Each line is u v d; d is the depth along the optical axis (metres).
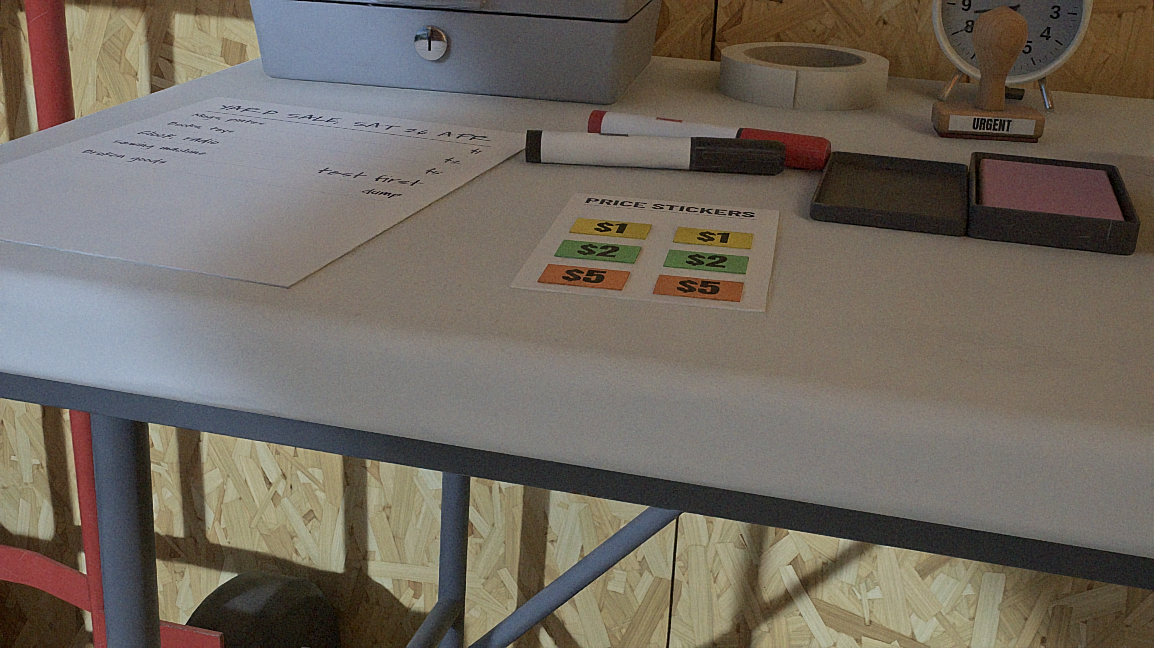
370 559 1.311
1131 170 0.744
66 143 0.708
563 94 0.850
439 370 0.476
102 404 0.572
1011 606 1.147
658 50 1.064
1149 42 0.967
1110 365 0.475
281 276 0.524
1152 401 0.446
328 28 0.861
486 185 0.663
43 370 0.525
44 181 0.635
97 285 0.513
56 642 1.462
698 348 0.474
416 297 0.511
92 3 1.184
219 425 0.560
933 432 0.436
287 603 1.195
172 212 0.597
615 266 0.552
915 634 1.180
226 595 1.184
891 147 0.773
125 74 1.199
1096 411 0.437
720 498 0.509
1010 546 0.484
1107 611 1.125
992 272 0.567
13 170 0.651
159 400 0.564
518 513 1.247
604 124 0.749
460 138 0.747
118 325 0.507
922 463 0.440
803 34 1.030
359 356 0.483
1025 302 0.533
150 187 0.632
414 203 0.625
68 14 1.194
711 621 1.232
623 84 0.863
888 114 0.858
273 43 0.874
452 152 0.717
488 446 0.484
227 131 0.741
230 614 1.162
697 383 0.455
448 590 1.161
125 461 0.607
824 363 0.466
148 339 0.505
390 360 0.481
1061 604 1.134
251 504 1.327
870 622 1.188
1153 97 0.979
